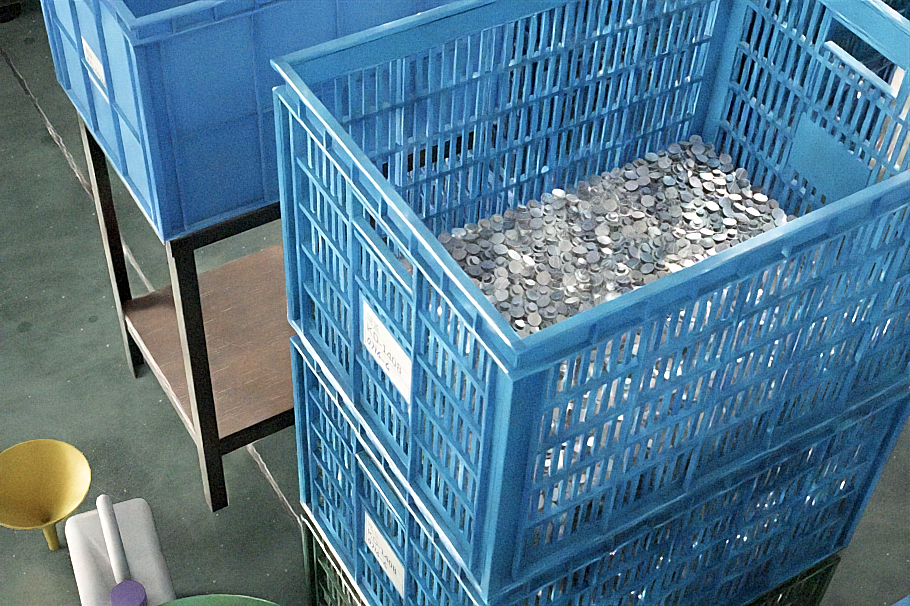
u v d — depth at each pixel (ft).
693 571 4.450
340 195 3.577
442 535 3.777
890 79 7.636
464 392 3.957
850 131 4.186
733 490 4.152
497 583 3.614
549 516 3.545
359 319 3.802
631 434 3.535
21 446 5.890
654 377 4.022
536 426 3.176
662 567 4.215
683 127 4.774
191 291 5.219
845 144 4.227
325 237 3.766
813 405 4.070
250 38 4.541
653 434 3.558
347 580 4.956
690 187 4.645
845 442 4.429
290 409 6.097
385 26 3.718
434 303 3.277
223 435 5.973
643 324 3.124
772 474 4.240
